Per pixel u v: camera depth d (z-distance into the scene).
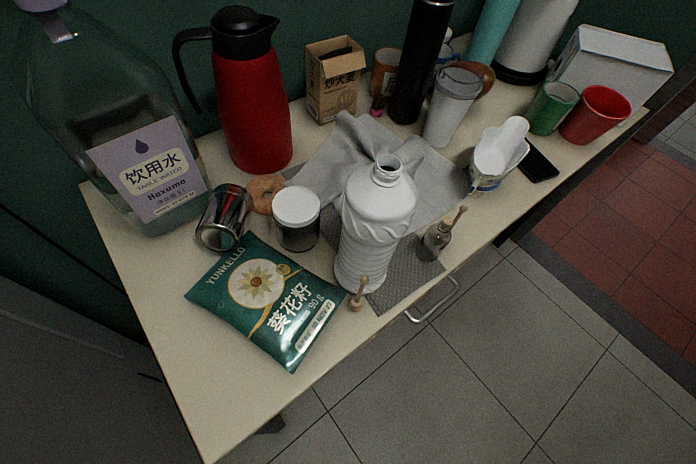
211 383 0.424
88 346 0.720
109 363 0.755
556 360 1.209
